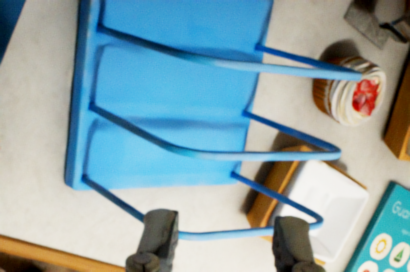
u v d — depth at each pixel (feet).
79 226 1.860
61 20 1.590
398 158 2.397
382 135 2.477
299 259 0.751
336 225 2.342
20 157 1.673
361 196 2.307
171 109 1.806
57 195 1.779
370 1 2.144
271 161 2.195
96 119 1.686
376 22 2.200
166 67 1.742
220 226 2.181
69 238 1.858
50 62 1.617
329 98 2.098
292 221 0.820
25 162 1.686
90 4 1.555
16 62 1.569
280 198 1.873
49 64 1.617
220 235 1.498
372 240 2.664
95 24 1.581
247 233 1.545
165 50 1.374
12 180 1.686
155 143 1.434
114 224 1.928
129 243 1.989
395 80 2.391
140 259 0.733
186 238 1.460
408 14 2.016
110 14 1.592
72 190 1.800
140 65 1.695
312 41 2.083
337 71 1.503
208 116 1.890
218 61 1.314
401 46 2.335
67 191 1.792
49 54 1.607
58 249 1.860
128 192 1.910
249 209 2.227
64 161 1.750
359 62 2.073
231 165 2.019
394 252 2.794
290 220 0.822
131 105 1.728
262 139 2.131
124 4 1.602
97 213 1.878
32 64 1.593
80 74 1.629
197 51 1.778
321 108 2.182
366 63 2.086
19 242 1.771
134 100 1.727
